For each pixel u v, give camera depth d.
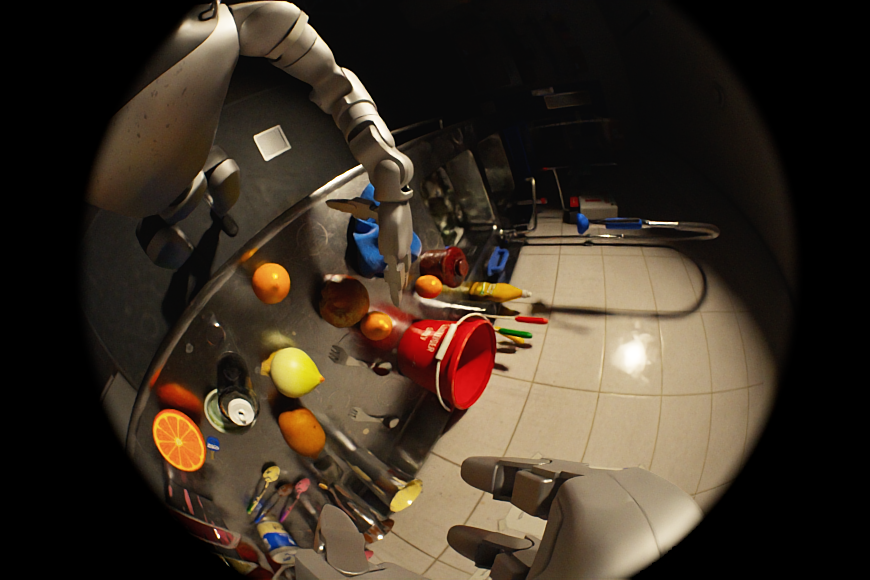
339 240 0.397
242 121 0.671
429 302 0.627
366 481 0.315
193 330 0.175
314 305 0.357
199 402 0.155
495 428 0.480
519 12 1.464
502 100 2.718
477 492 0.347
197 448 0.094
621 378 0.416
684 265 0.508
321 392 0.354
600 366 0.477
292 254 0.321
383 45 1.321
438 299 0.662
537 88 2.316
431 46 1.891
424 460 0.455
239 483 0.149
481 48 1.963
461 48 2.058
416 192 0.568
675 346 0.366
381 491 0.285
